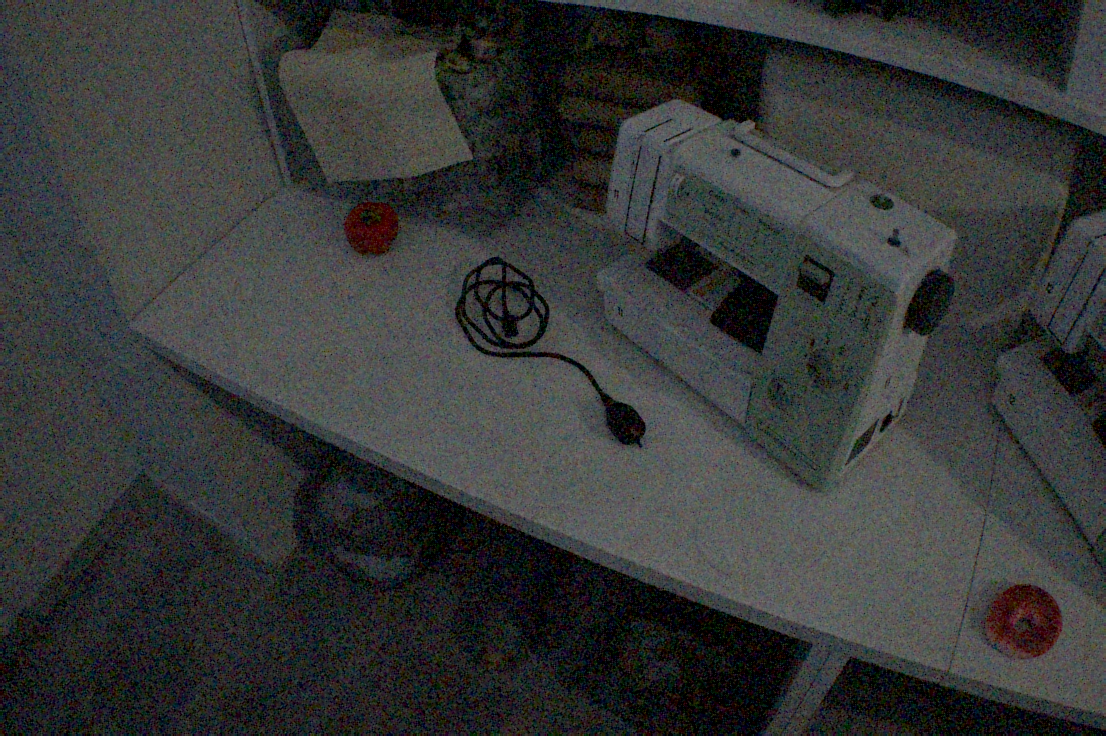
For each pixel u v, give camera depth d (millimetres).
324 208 1301
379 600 1583
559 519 833
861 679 1358
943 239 673
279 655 1490
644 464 876
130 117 1014
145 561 1663
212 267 1213
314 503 1556
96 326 1270
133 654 1478
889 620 704
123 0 915
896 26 743
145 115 1040
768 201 738
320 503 1532
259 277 1179
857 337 694
